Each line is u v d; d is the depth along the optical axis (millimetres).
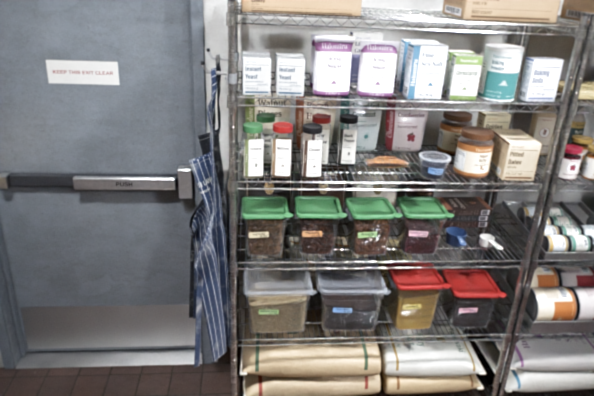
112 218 2644
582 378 2550
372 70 1867
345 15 1809
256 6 1764
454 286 2352
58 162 2507
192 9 2181
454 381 2503
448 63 1965
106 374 2798
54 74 2348
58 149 2483
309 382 2415
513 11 1877
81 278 2761
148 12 2282
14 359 2795
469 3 1856
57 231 2645
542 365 2502
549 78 1938
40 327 2854
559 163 2040
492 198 2578
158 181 2518
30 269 2715
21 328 2848
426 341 2328
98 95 2401
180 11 2292
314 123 1986
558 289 2374
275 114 2238
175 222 2682
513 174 2076
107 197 2598
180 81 2409
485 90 1956
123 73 2373
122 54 2341
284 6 1773
